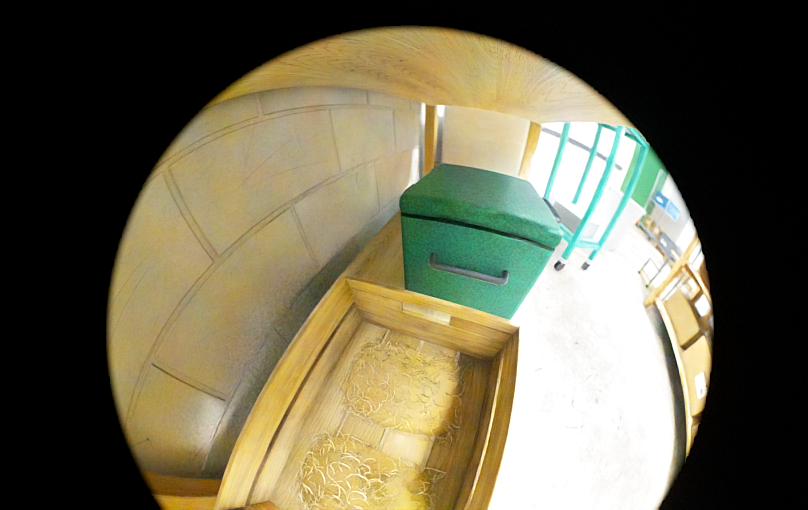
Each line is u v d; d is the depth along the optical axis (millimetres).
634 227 1965
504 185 343
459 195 281
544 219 248
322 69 105
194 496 137
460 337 377
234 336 324
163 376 163
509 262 315
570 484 368
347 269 613
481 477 217
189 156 91
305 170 346
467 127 798
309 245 474
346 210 563
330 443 309
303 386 321
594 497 316
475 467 255
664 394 432
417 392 354
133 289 88
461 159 1004
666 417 366
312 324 303
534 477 404
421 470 291
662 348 576
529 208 269
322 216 474
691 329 332
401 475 276
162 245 123
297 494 264
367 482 261
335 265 616
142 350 118
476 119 731
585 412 486
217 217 207
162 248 125
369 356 406
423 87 291
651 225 1642
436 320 367
